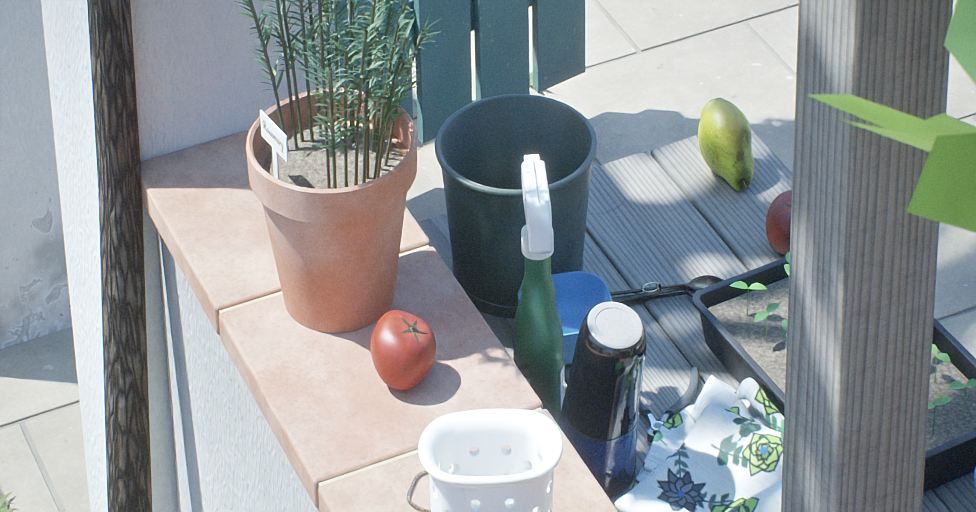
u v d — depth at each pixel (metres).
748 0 5.420
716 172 3.251
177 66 3.019
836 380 1.773
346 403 2.707
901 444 1.815
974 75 0.560
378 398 2.712
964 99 5.133
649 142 5.047
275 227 2.753
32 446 4.425
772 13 5.390
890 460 1.816
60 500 4.322
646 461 2.843
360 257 2.747
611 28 5.354
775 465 2.805
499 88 4.976
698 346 3.018
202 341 2.987
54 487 4.346
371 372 2.744
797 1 5.413
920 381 1.799
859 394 1.780
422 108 4.887
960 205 0.597
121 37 2.940
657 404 2.943
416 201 4.919
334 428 2.678
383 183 2.707
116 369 3.070
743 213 3.208
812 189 1.753
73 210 3.312
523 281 2.865
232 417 2.933
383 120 2.681
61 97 3.252
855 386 1.776
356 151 2.706
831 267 1.749
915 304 1.770
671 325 3.048
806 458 1.835
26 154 4.493
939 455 2.787
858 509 1.821
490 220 3.004
